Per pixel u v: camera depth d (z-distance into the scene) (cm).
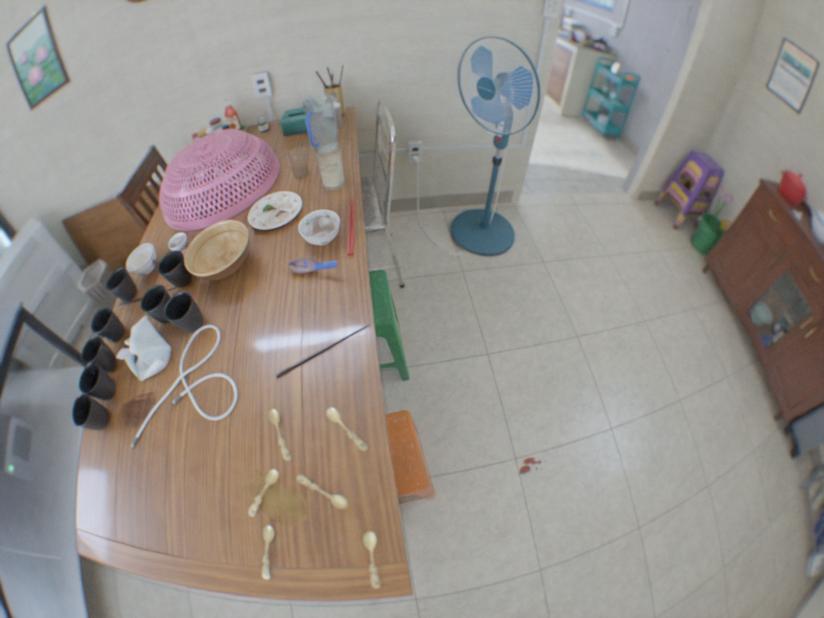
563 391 140.2
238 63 113.2
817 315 85.9
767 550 71.5
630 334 155.9
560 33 266.3
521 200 216.1
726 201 169.5
